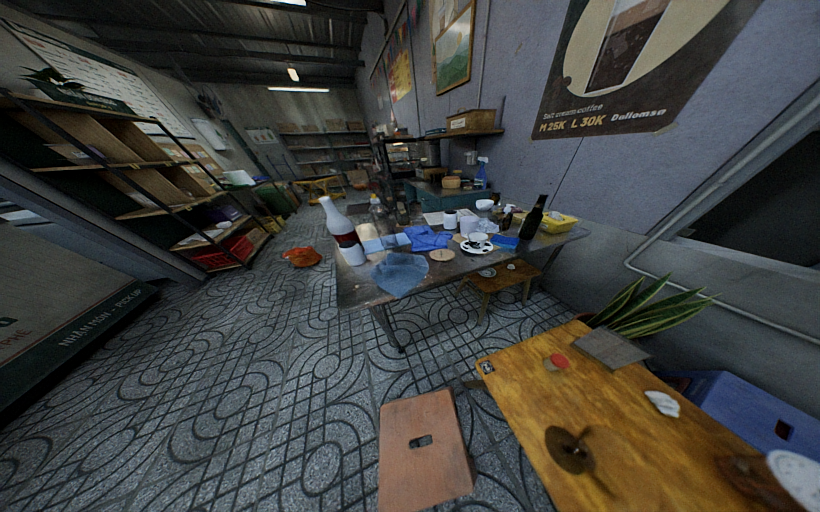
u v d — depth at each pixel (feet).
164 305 4.424
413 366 2.904
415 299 4.179
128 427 2.413
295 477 1.968
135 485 1.976
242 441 2.239
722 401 1.688
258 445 2.201
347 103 14.260
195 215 5.654
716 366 2.171
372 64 8.473
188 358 3.211
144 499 1.891
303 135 14.563
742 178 1.587
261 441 2.230
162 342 3.522
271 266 5.732
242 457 2.119
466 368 2.839
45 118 2.764
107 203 3.787
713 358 2.168
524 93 2.931
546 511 1.712
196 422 2.423
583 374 1.536
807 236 2.716
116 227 3.836
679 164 1.851
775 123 1.388
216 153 8.034
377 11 5.749
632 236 2.406
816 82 1.242
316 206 11.866
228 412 2.501
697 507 0.967
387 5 5.478
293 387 2.729
